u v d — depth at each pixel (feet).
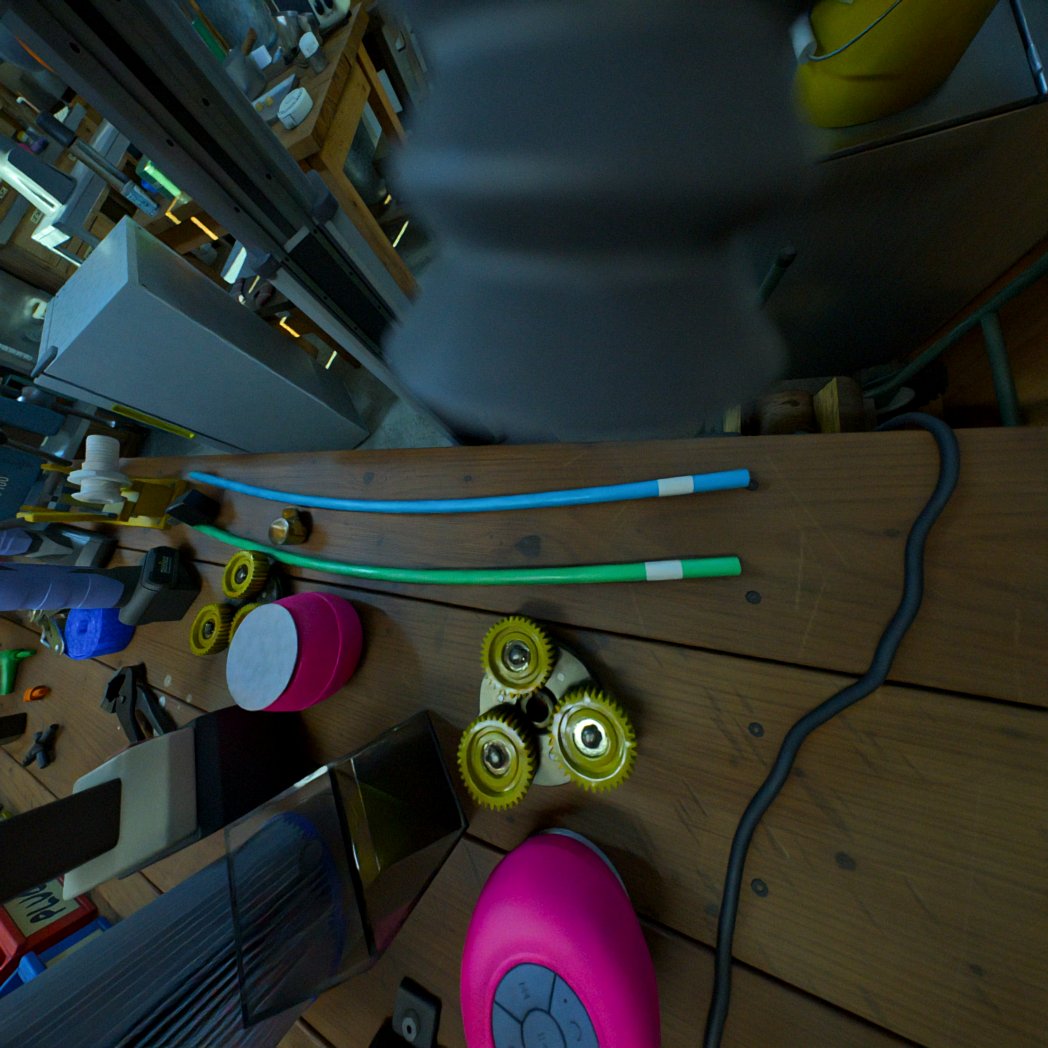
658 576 0.581
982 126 1.416
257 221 1.300
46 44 0.860
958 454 0.483
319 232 1.397
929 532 0.497
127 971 0.449
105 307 2.725
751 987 0.443
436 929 0.590
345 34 3.364
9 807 1.136
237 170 1.171
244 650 0.692
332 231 1.425
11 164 4.280
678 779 0.525
